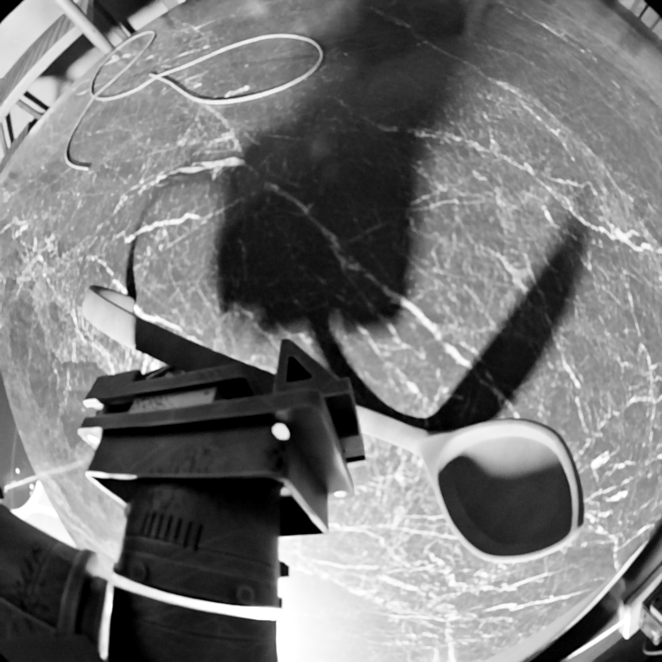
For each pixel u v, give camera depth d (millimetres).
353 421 132
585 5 159
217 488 83
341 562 181
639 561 148
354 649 177
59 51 206
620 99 162
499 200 178
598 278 169
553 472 117
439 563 175
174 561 60
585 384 169
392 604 176
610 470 162
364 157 188
